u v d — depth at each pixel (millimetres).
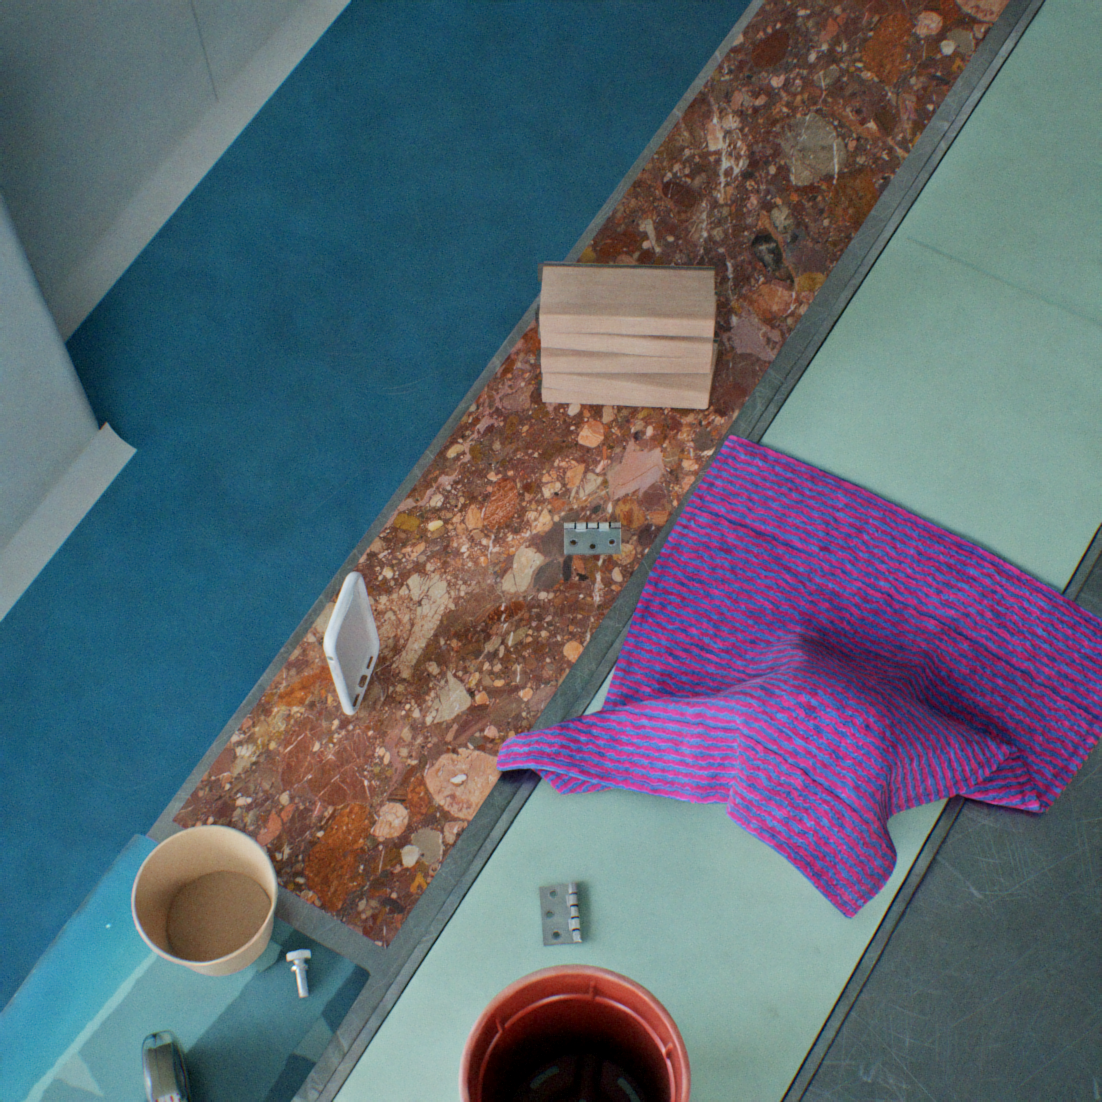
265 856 1674
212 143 3076
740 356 1967
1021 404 1931
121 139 2893
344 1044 1680
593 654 1831
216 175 3056
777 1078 1654
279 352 2910
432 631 1846
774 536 1872
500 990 1694
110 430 2833
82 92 2759
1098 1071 1650
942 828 1745
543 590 1861
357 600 1757
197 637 2712
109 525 2793
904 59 2124
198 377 2896
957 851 1737
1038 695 1794
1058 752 1770
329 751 1797
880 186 2052
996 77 2108
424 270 2966
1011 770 1758
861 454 1912
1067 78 2104
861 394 1942
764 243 2025
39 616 2734
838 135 2083
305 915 1731
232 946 1713
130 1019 1695
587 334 1847
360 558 1883
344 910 1731
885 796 1713
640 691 1807
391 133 3081
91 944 1721
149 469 2831
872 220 2035
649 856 1742
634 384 1889
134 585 2750
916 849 1737
